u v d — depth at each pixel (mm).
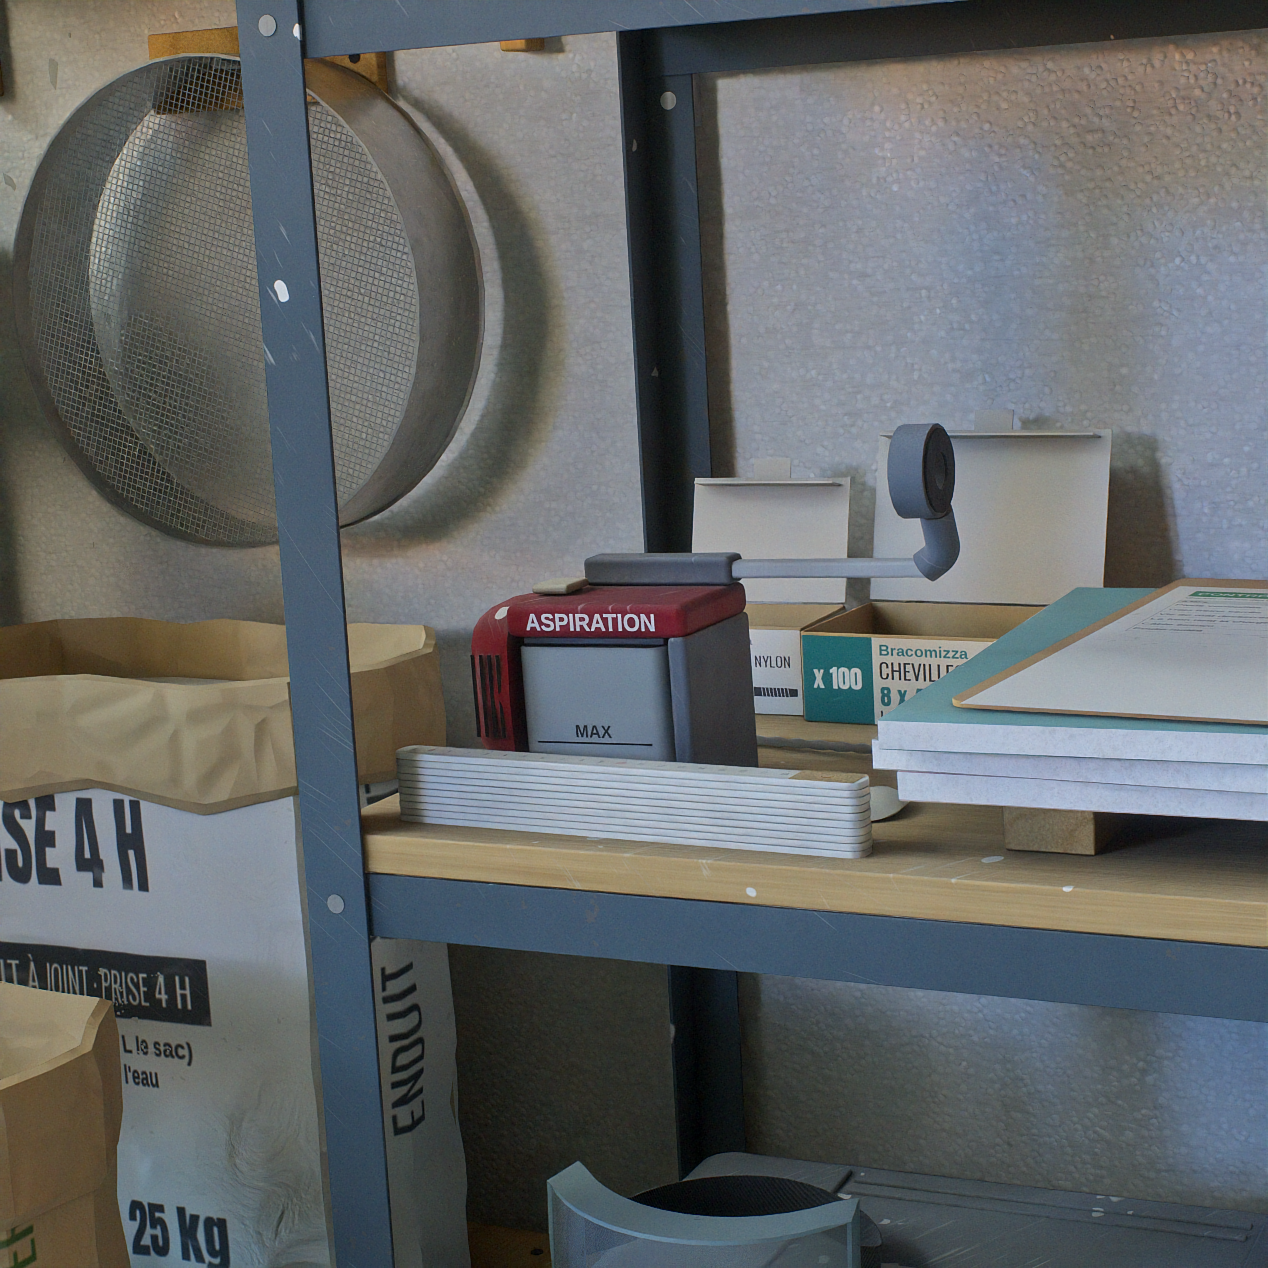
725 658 1175
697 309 1454
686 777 1087
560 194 1500
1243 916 965
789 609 1408
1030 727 995
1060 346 1380
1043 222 1372
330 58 1538
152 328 1557
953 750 1010
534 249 1514
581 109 1484
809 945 1050
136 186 1635
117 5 1617
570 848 1097
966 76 1377
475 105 1514
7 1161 1121
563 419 1526
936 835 1085
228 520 1559
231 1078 1407
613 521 1523
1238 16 1287
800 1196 1338
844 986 1508
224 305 1621
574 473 1529
